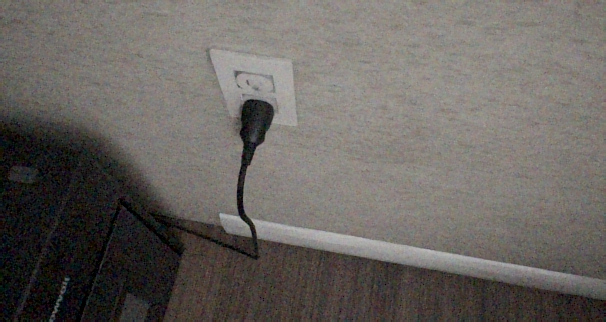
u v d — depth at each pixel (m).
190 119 0.559
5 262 0.499
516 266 0.841
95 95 0.548
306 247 0.958
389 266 0.938
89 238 0.585
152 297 0.817
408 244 0.853
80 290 0.585
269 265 0.946
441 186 0.598
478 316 0.896
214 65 0.436
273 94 0.463
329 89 0.446
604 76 0.360
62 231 0.526
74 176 0.537
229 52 0.418
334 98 0.459
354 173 0.612
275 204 0.787
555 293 0.908
